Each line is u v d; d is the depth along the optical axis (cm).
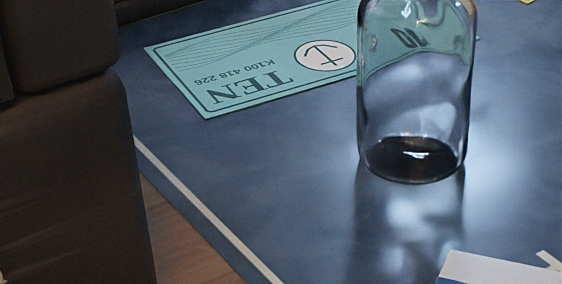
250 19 48.6
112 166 28.3
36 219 27.8
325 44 46.2
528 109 41.3
